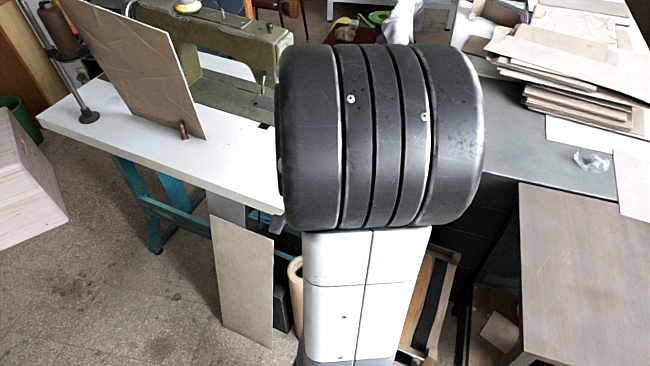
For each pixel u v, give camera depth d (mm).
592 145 1087
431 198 177
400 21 1706
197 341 1449
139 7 1091
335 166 164
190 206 1808
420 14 2059
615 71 1164
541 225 900
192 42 1099
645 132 1111
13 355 1410
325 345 277
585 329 735
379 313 257
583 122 1140
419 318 1030
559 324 741
